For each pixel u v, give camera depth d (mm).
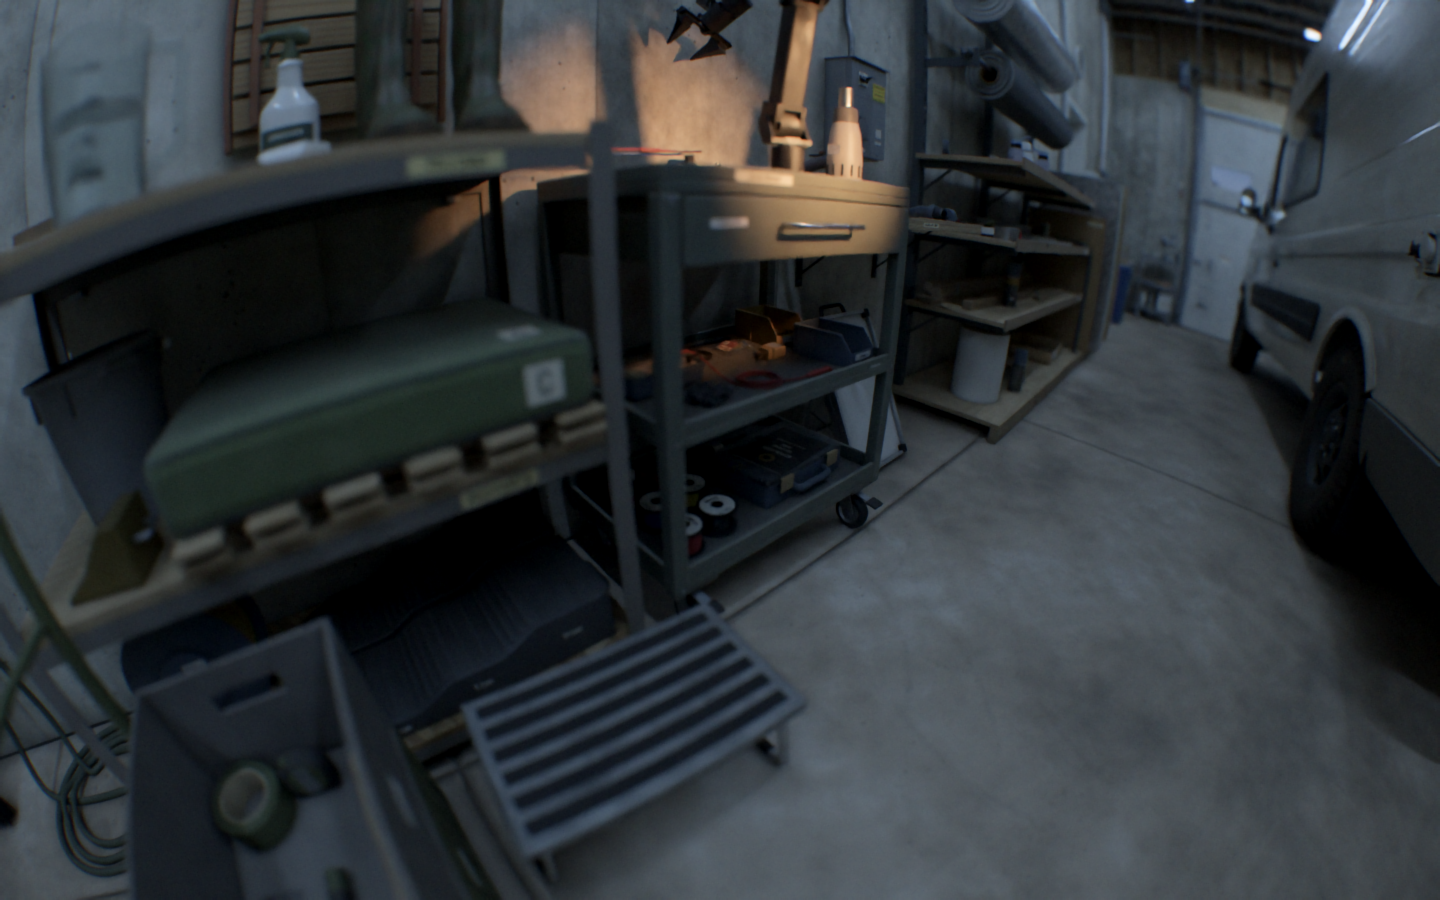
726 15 881
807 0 673
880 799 681
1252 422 2146
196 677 333
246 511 393
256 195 326
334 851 354
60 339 363
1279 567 1016
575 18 854
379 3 456
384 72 502
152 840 169
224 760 360
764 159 1349
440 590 870
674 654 711
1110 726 725
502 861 559
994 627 1015
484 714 585
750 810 677
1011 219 2805
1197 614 937
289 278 688
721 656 709
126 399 374
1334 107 901
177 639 434
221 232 559
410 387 496
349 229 738
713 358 1193
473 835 589
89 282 386
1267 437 1945
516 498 1097
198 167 490
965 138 2108
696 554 1021
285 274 680
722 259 744
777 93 781
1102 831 538
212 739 348
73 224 183
